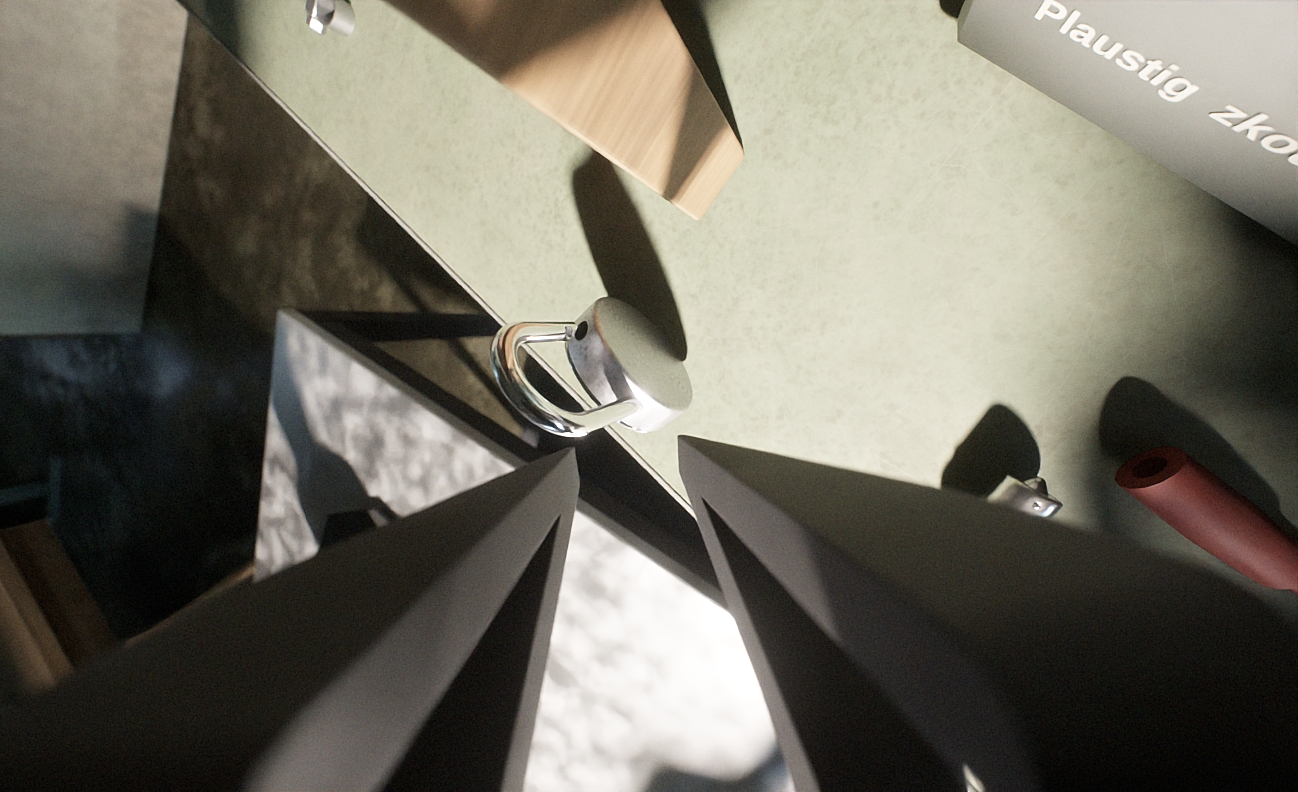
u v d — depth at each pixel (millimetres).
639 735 343
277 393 473
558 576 76
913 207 132
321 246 1482
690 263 163
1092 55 93
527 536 60
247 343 1771
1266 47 70
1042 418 128
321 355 430
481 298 209
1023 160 121
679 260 165
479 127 192
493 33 60
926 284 134
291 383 459
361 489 439
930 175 130
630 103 89
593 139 88
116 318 2042
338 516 448
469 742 51
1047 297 123
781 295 152
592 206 176
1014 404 130
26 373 2957
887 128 132
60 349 2627
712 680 307
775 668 57
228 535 2125
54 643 715
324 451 455
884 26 128
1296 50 68
